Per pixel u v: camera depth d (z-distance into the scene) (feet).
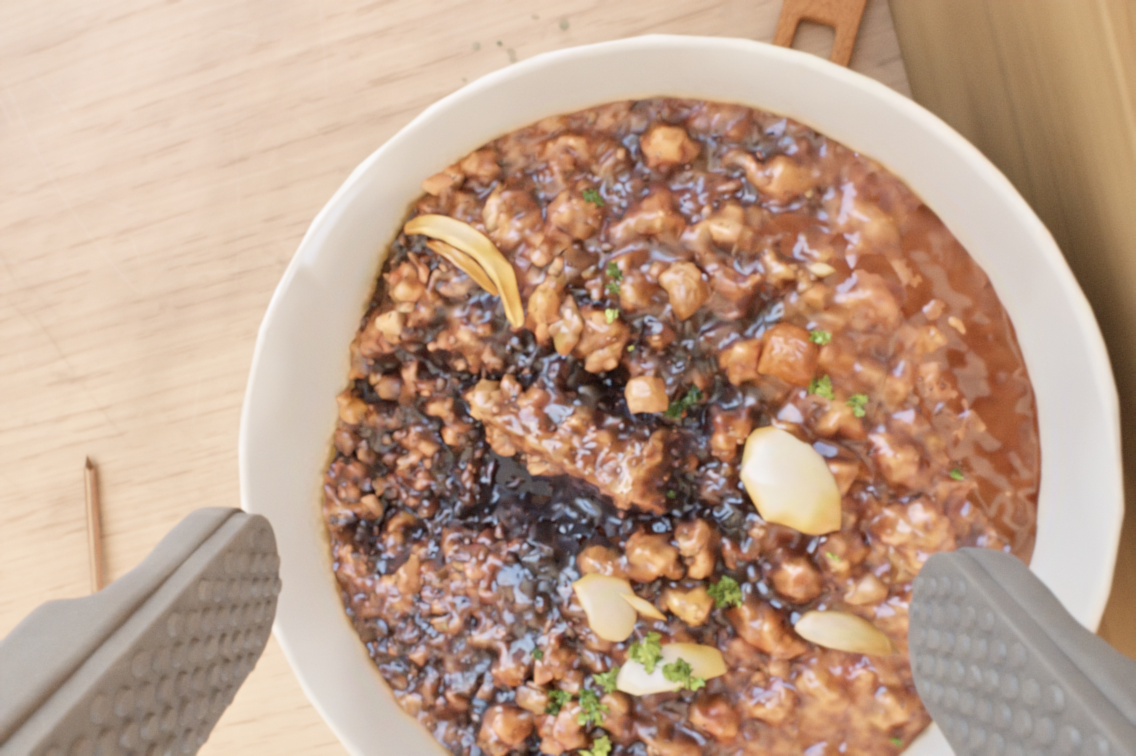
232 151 0.754
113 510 0.811
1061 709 0.302
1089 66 0.428
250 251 0.762
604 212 0.554
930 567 0.418
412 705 0.620
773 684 0.560
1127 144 0.416
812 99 0.497
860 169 0.522
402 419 0.647
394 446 0.656
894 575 0.533
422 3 0.716
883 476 0.533
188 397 0.787
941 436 0.524
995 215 0.468
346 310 0.617
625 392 0.558
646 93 0.539
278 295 0.554
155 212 0.772
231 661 0.399
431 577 0.619
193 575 0.363
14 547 0.831
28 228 0.792
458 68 0.717
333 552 0.639
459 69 0.717
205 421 0.787
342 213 0.551
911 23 0.627
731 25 0.681
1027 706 0.324
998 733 0.345
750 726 0.567
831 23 0.661
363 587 0.630
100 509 0.813
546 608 0.595
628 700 0.579
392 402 0.653
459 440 0.634
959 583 0.381
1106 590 0.455
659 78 0.522
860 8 0.654
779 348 0.522
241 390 0.778
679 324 0.551
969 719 0.370
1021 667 0.329
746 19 0.679
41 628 0.318
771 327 0.537
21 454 0.819
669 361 0.561
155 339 0.785
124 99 0.764
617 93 0.541
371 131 0.734
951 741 0.386
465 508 0.642
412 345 0.624
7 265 0.799
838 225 0.526
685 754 0.565
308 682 0.575
